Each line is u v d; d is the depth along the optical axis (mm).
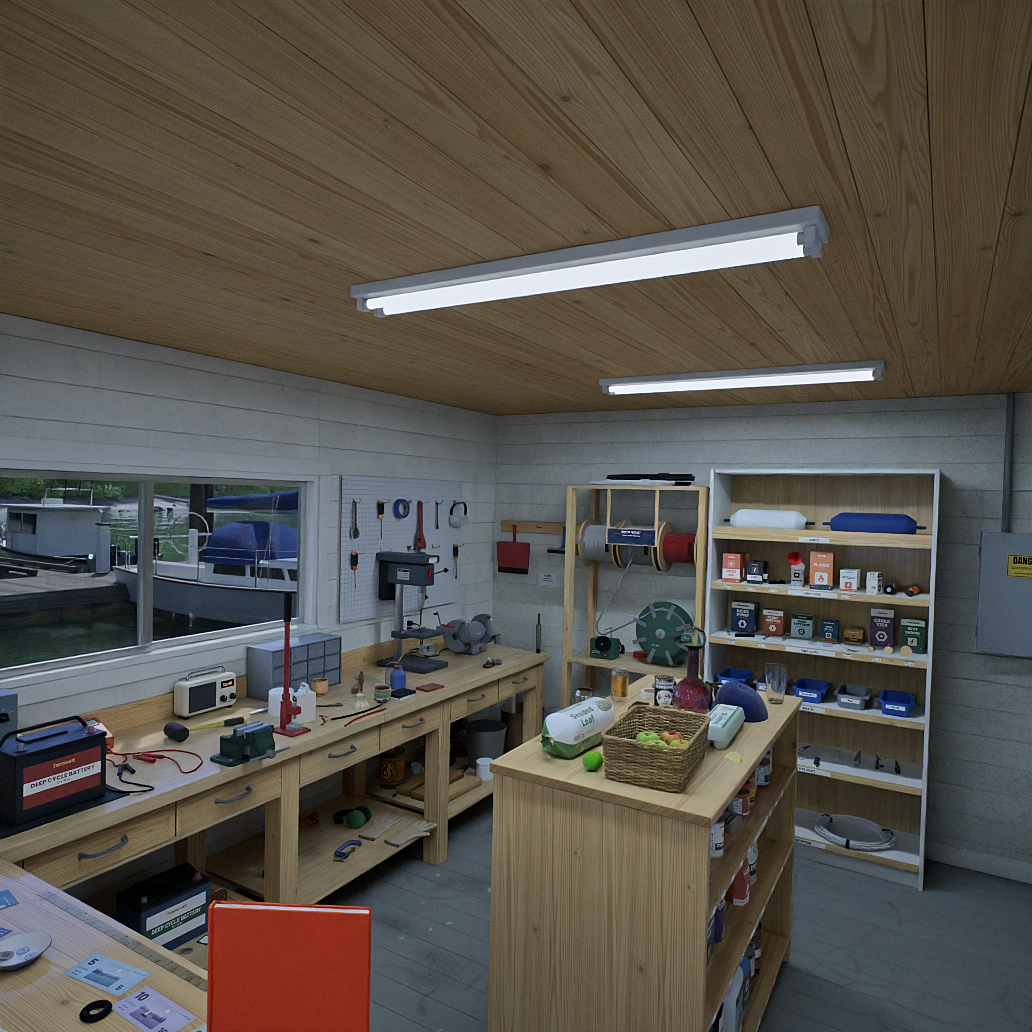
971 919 3277
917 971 2899
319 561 3747
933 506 3794
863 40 912
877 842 3666
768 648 3854
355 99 1079
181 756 2598
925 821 3520
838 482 4027
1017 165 1232
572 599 4482
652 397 4094
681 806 1852
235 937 1072
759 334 2508
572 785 1989
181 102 1099
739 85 1017
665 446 4549
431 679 3776
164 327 2633
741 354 2852
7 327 2484
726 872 2074
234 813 2574
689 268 1639
